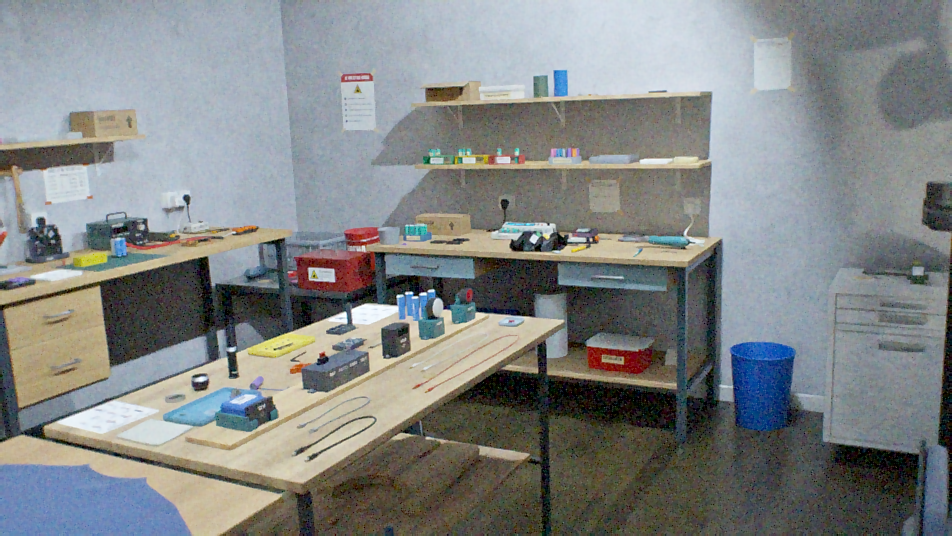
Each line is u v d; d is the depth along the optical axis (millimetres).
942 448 1420
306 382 1974
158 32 4049
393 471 2449
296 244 4580
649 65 3894
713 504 3008
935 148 3423
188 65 4222
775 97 3670
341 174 4796
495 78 4257
